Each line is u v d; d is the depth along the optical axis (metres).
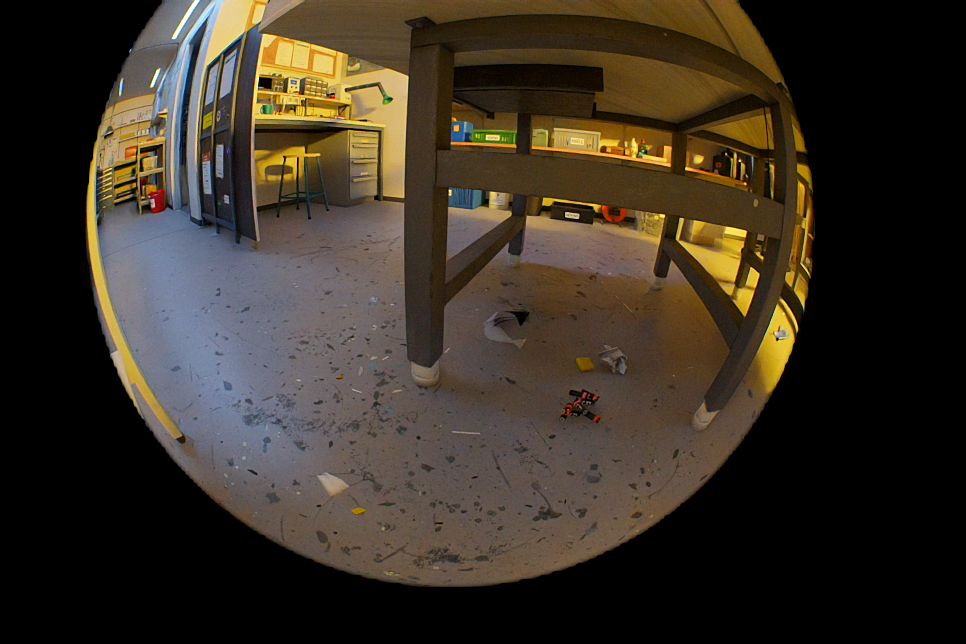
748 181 1.243
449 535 0.224
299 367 0.589
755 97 0.259
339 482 0.307
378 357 0.676
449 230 1.919
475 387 0.590
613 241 1.789
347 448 0.390
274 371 0.552
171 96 2.009
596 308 0.935
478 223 2.143
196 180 1.610
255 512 0.151
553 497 0.286
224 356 0.543
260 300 0.863
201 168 1.573
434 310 0.539
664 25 0.249
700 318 0.763
